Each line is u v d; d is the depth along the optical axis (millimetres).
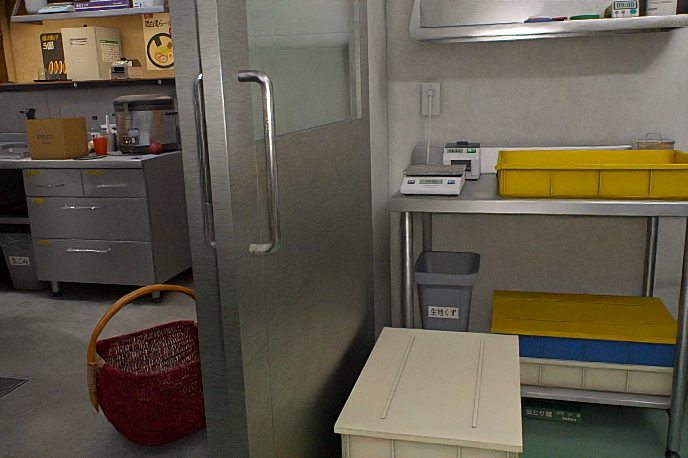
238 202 993
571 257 2416
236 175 983
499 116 2365
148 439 1975
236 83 975
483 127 2389
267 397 1136
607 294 2414
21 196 4055
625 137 2275
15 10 3741
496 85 2343
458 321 2137
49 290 3777
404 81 2422
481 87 2358
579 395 1997
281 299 1194
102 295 3651
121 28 6622
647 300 2241
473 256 2325
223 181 962
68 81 4017
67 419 2270
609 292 2410
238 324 1011
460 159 2205
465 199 1870
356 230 1775
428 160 2413
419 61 2392
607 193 1788
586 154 2116
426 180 1973
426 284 2125
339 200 1588
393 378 1575
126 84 3918
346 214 1661
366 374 1601
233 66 963
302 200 1302
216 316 1234
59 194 3421
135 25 6576
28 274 3769
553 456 1953
